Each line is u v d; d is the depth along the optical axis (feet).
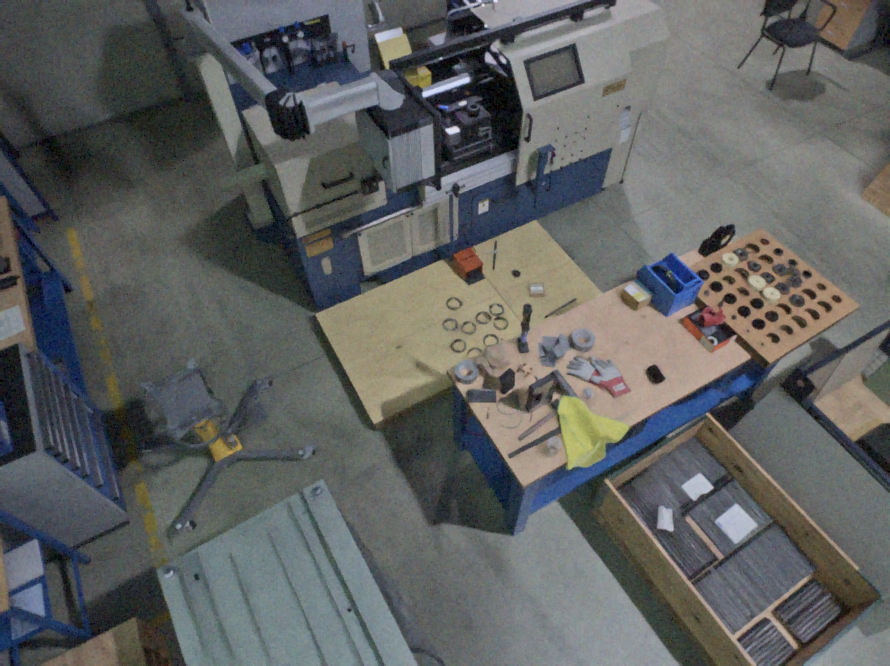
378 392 13.264
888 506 9.925
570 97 13.226
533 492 10.162
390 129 9.342
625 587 11.260
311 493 9.103
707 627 9.852
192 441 13.123
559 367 10.681
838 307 11.066
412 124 9.395
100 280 15.832
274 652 7.878
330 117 9.265
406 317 14.438
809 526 10.409
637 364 10.690
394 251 14.652
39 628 9.478
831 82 20.394
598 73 13.305
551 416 10.027
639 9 13.866
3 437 9.205
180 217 17.146
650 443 12.137
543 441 9.841
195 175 18.178
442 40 13.848
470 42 12.372
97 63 18.334
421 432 13.158
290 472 12.675
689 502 11.378
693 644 10.642
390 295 14.836
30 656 10.756
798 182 17.566
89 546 11.857
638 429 11.955
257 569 8.488
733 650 9.424
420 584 11.349
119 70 18.774
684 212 16.931
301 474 12.646
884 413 12.697
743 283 11.429
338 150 11.668
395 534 11.895
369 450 12.934
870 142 18.552
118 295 15.528
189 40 10.813
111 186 17.954
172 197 17.633
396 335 14.139
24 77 17.657
